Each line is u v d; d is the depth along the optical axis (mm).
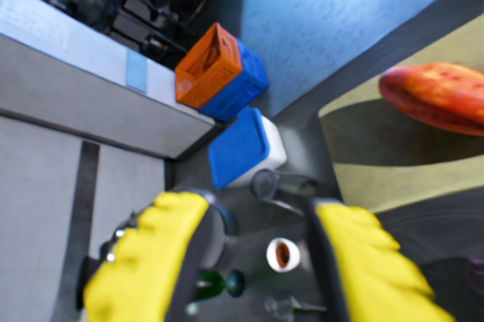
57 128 2249
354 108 564
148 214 91
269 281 624
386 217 484
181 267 73
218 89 2084
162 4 2887
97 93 1890
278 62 2142
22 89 1781
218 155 728
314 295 542
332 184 572
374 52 578
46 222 1933
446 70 394
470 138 420
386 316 60
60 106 1941
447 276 411
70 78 1754
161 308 62
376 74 563
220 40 1889
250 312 640
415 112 417
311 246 98
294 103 701
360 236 84
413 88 404
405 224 461
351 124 560
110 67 1874
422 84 396
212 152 751
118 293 63
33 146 2101
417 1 1490
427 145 454
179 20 3587
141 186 2577
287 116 707
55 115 2008
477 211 407
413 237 449
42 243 1865
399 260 75
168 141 2480
